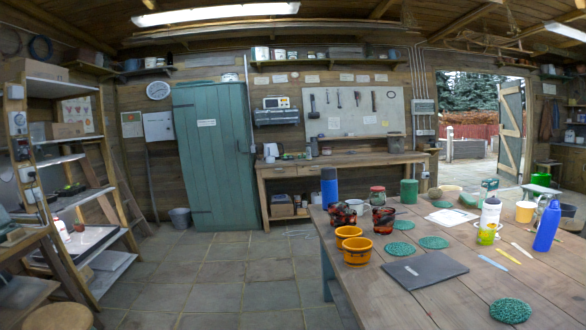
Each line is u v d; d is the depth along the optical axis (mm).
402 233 967
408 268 697
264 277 1798
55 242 1126
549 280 503
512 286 526
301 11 2118
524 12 1748
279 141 2934
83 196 1543
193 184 2553
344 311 1112
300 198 3098
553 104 3078
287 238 2485
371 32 2306
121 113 2699
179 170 2907
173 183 2934
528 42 2545
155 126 2650
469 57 2886
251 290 1630
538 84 3050
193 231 2722
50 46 1501
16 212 1139
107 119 2500
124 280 1687
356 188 3129
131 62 2439
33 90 1243
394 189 3176
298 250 2220
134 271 1836
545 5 1503
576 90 2885
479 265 664
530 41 2491
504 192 3296
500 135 4126
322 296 1529
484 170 4809
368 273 711
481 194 1119
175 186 2943
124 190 2433
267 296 1556
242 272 1876
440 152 6752
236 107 2429
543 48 2266
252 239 2493
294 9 1776
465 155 6352
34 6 1168
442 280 621
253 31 2189
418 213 1162
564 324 329
